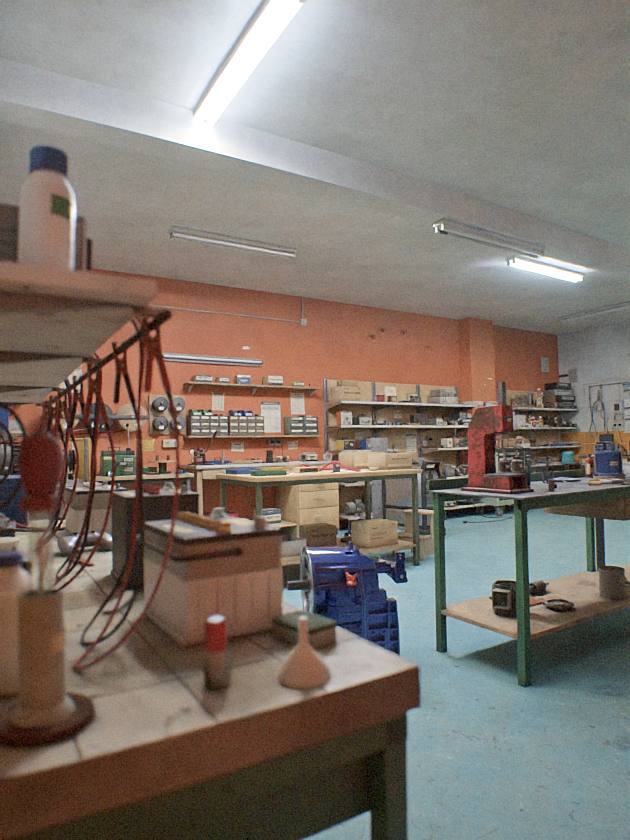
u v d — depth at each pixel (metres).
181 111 3.090
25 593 0.625
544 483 3.075
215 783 0.609
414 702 0.764
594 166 3.827
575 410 9.454
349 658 0.806
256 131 3.337
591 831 1.407
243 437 6.623
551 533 6.283
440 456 8.254
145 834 0.604
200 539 0.880
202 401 6.402
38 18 2.367
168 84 2.882
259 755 0.639
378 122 3.289
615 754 1.771
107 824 0.546
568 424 9.581
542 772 1.694
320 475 4.293
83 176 3.849
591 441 9.379
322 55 2.691
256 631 0.930
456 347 8.605
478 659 2.652
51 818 0.519
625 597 2.852
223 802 0.612
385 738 0.735
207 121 3.163
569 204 4.463
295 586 2.579
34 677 0.593
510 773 1.698
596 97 3.030
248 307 6.776
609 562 4.677
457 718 2.073
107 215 4.522
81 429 5.585
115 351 0.979
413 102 3.091
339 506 7.267
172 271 6.030
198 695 0.689
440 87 2.956
